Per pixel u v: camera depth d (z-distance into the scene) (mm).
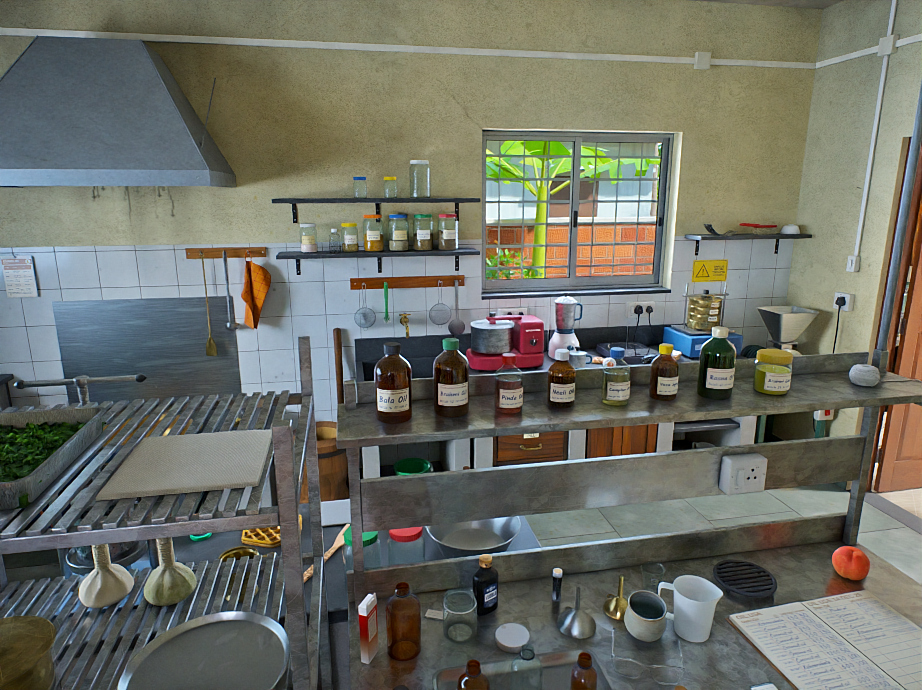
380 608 1463
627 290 4005
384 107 3452
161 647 1129
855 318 3688
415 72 3440
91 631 1431
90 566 1497
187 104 3150
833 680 1225
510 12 3464
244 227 3456
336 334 3646
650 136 3897
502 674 1259
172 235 3393
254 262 3509
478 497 1458
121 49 2853
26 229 3246
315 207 3506
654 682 1239
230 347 3591
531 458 3513
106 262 3357
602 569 1608
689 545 1645
